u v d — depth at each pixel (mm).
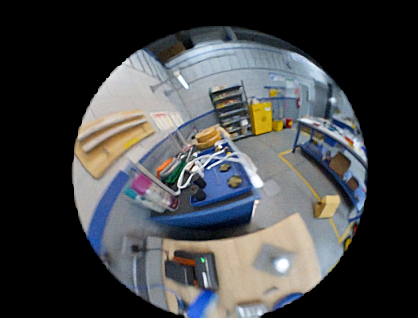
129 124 241
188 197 294
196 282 94
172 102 981
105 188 111
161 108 652
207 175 339
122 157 228
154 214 290
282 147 1600
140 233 203
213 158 382
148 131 444
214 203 239
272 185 1125
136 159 170
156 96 534
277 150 1599
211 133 514
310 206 618
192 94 1480
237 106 1912
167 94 744
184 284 69
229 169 312
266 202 998
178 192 322
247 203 214
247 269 128
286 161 1297
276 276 72
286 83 1070
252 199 207
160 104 629
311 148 959
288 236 152
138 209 259
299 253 91
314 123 561
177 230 457
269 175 1272
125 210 184
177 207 273
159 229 327
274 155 1534
